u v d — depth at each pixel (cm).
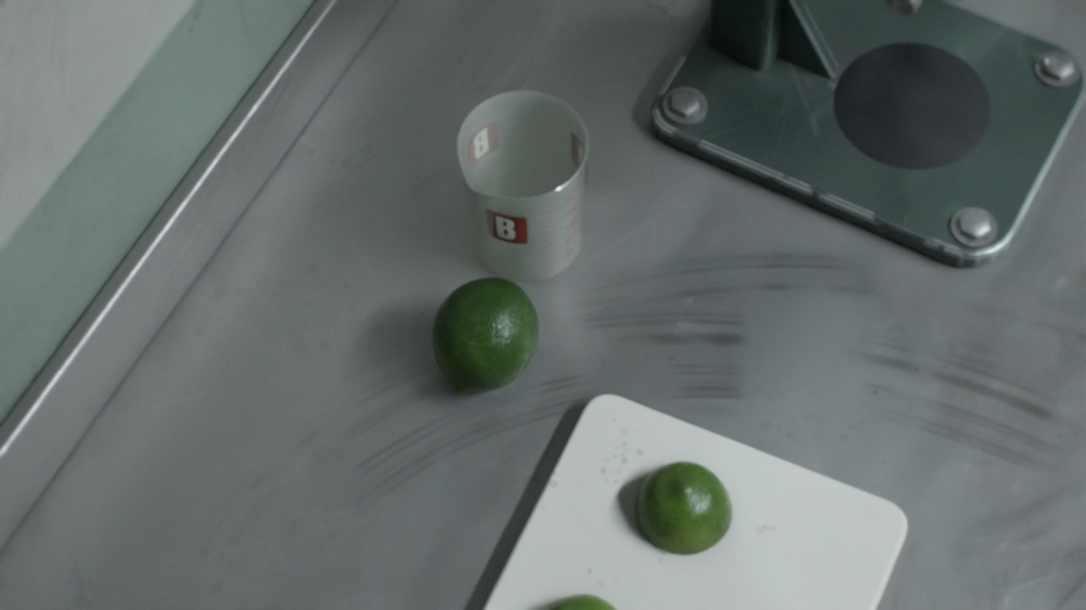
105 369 123.4
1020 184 129.5
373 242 130.5
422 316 127.9
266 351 127.0
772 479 120.5
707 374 125.5
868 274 128.5
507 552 120.3
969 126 131.5
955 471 122.0
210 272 129.8
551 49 137.3
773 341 126.4
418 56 137.3
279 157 133.0
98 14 108.6
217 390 125.8
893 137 131.3
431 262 129.7
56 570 120.5
